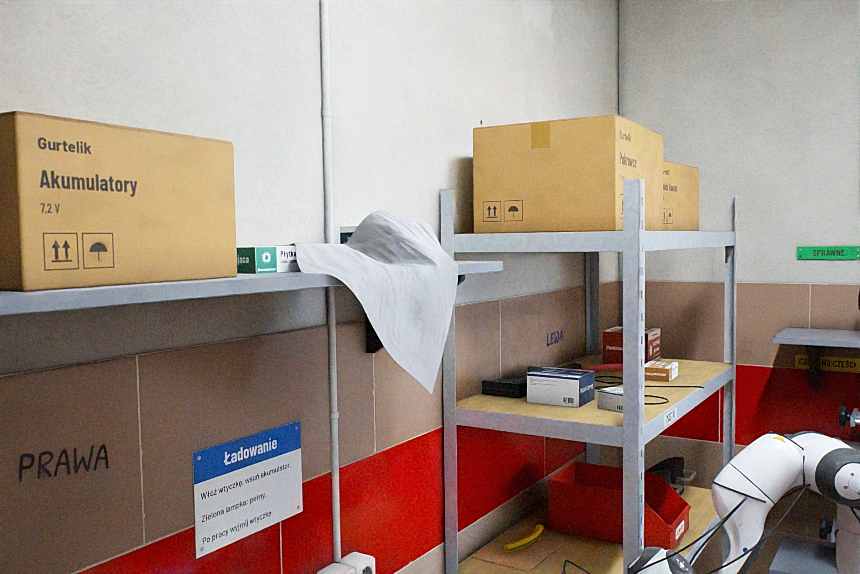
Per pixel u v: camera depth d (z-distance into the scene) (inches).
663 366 87.84
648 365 88.67
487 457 84.46
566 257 102.25
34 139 30.54
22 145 30.11
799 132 104.67
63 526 42.79
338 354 62.58
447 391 75.80
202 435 50.92
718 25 109.43
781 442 58.10
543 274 96.20
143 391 46.99
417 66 71.62
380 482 67.82
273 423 56.47
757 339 109.01
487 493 84.63
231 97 52.63
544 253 96.32
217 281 37.45
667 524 88.71
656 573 55.45
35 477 41.37
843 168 102.09
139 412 46.79
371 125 65.90
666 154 114.44
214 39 51.27
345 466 63.65
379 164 66.98
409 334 50.84
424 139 72.87
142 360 46.89
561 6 99.14
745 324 109.75
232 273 40.14
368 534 66.50
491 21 83.47
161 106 47.85
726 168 110.01
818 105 103.23
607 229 68.29
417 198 72.08
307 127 59.12
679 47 112.50
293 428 58.17
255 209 54.73
